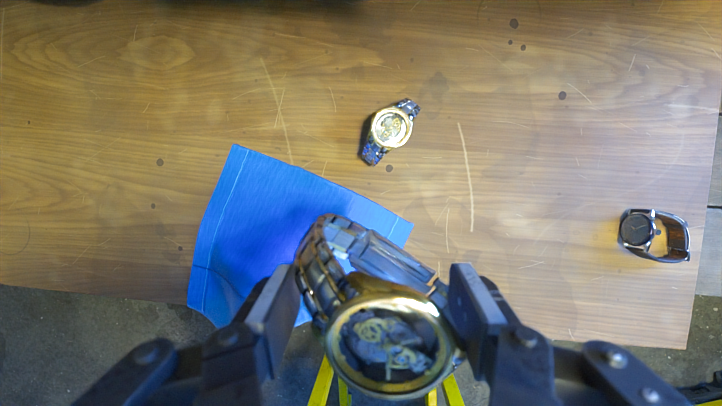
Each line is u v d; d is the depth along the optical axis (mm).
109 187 398
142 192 395
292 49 371
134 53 385
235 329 80
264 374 88
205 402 56
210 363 71
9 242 414
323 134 374
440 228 372
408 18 359
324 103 372
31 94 398
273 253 368
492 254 369
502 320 84
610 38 345
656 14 340
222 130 383
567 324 368
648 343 363
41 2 389
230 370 69
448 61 359
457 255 372
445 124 364
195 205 391
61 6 388
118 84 389
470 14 354
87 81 391
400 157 370
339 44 366
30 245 412
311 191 375
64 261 410
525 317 371
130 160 394
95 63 389
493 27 353
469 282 103
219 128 383
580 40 347
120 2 382
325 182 370
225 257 376
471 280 104
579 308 366
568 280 365
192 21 377
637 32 342
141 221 398
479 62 357
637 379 64
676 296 357
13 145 404
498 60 355
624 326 364
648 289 359
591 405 69
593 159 354
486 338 85
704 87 341
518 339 75
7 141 405
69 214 405
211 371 69
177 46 380
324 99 372
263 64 374
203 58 379
